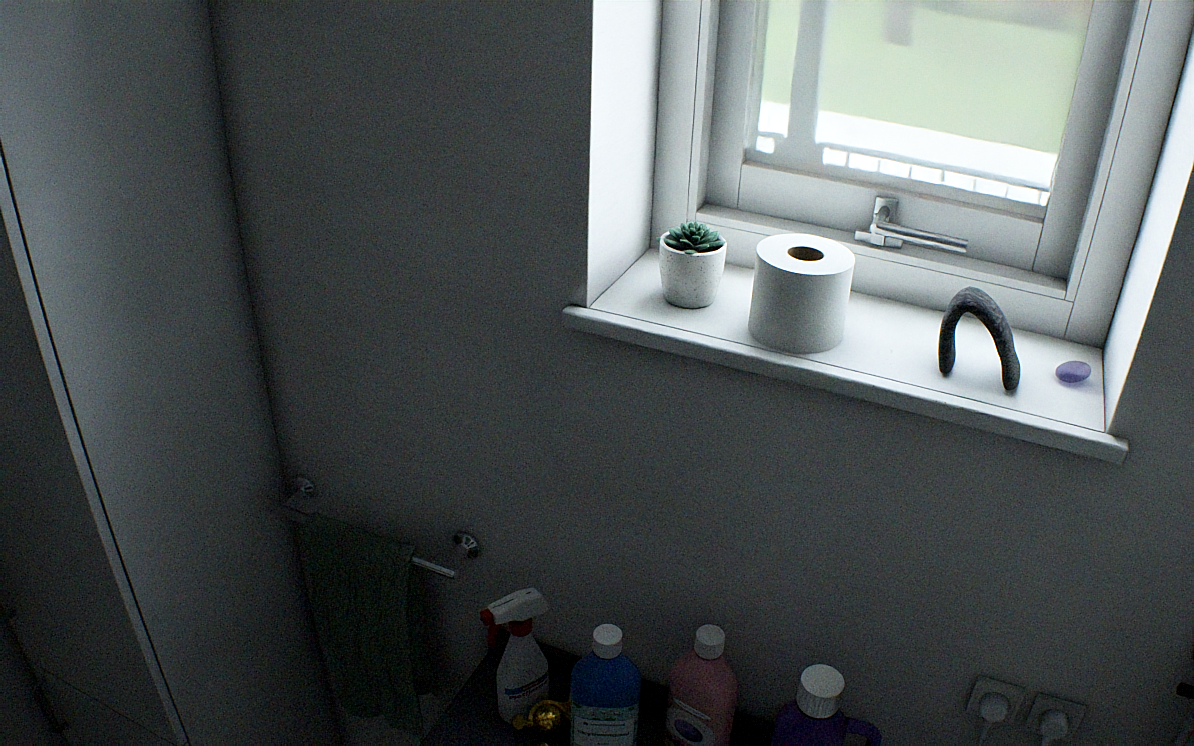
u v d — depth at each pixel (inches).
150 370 48.51
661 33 45.32
